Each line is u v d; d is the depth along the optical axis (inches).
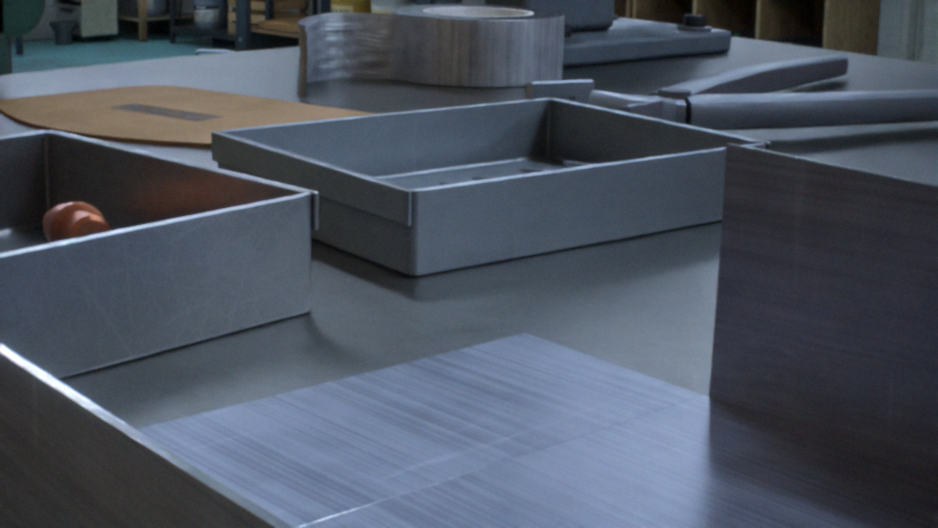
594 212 13.89
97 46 328.79
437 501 8.06
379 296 12.13
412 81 24.69
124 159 13.03
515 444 8.91
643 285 12.63
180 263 10.51
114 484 4.39
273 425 9.11
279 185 11.62
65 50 321.11
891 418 8.64
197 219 10.55
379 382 9.95
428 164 16.98
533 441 8.96
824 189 8.80
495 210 13.11
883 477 8.44
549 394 9.79
